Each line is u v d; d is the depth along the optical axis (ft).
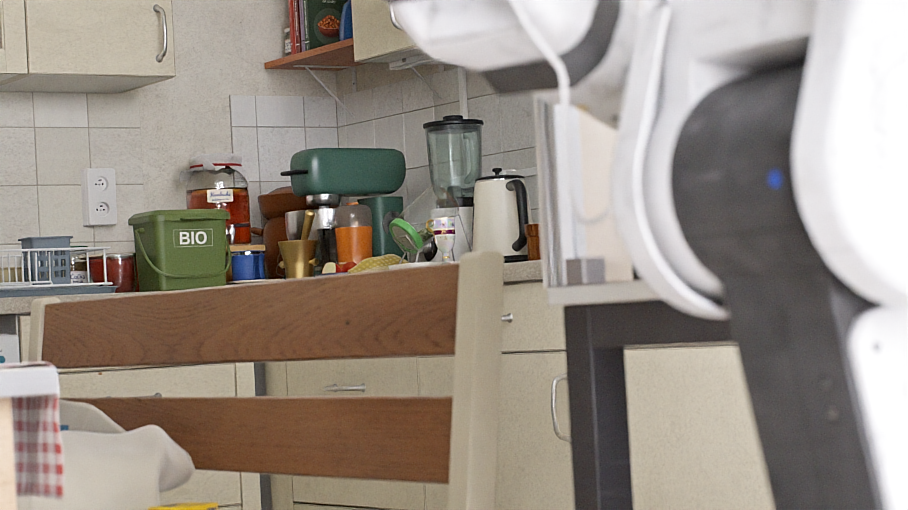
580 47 4.447
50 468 7.047
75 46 17.189
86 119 18.386
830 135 3.651
